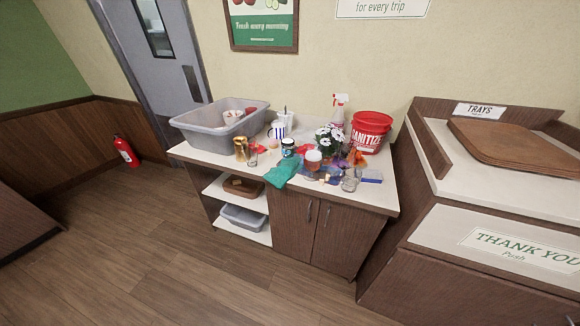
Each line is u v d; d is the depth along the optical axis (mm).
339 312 1144
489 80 844
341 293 1229
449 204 544
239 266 1365
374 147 972
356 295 1194
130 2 1284
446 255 669
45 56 1673
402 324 1099
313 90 1155
